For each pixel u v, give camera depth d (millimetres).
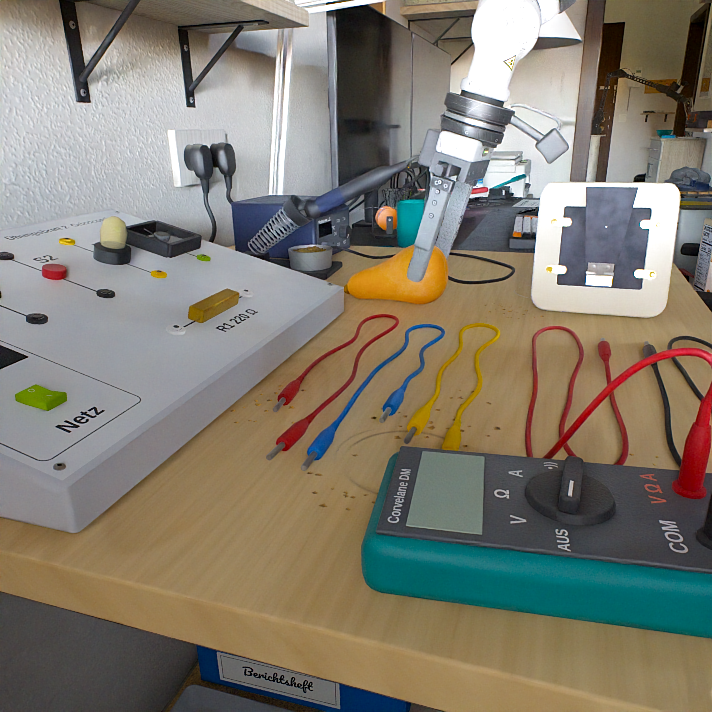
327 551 283
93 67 690
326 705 859
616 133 7028
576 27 2454
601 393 281
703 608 221
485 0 536
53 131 674
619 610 228
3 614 670
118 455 316
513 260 888
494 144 588
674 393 442
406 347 541
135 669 913
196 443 383
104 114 746
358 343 556
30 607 706
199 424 389
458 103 567
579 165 2609
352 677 242
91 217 643
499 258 903
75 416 332
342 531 297
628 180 7155
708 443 256
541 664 222
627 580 225
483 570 236
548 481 269
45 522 293
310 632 241
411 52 1468
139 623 273
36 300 444
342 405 432
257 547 287
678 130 6663
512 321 611
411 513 256
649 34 6608
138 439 330
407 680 233
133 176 807
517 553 236
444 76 1858
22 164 639
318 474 344
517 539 239
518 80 2584
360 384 467
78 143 710
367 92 1168
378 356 524
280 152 1056
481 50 553
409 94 1474
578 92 2530
